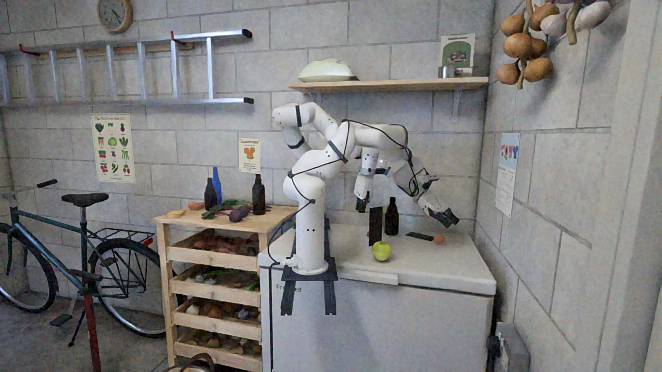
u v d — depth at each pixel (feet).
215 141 6.358
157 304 7.456
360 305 3.904
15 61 7.397
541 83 2.890
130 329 6.714
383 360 3.942
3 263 7.989
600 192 1.920
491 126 4.595
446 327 3.666
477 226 5.142
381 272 3.751
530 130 3.120
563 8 2.536
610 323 1.705
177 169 6.703
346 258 4.020
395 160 4.094
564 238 2.323
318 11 5.433
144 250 5.944
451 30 4.955
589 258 1.997
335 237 4.829
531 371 2.770
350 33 5.355
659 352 1.543
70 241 7.871
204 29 6.034
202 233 6.152
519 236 3.236
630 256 1.585
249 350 5.703
